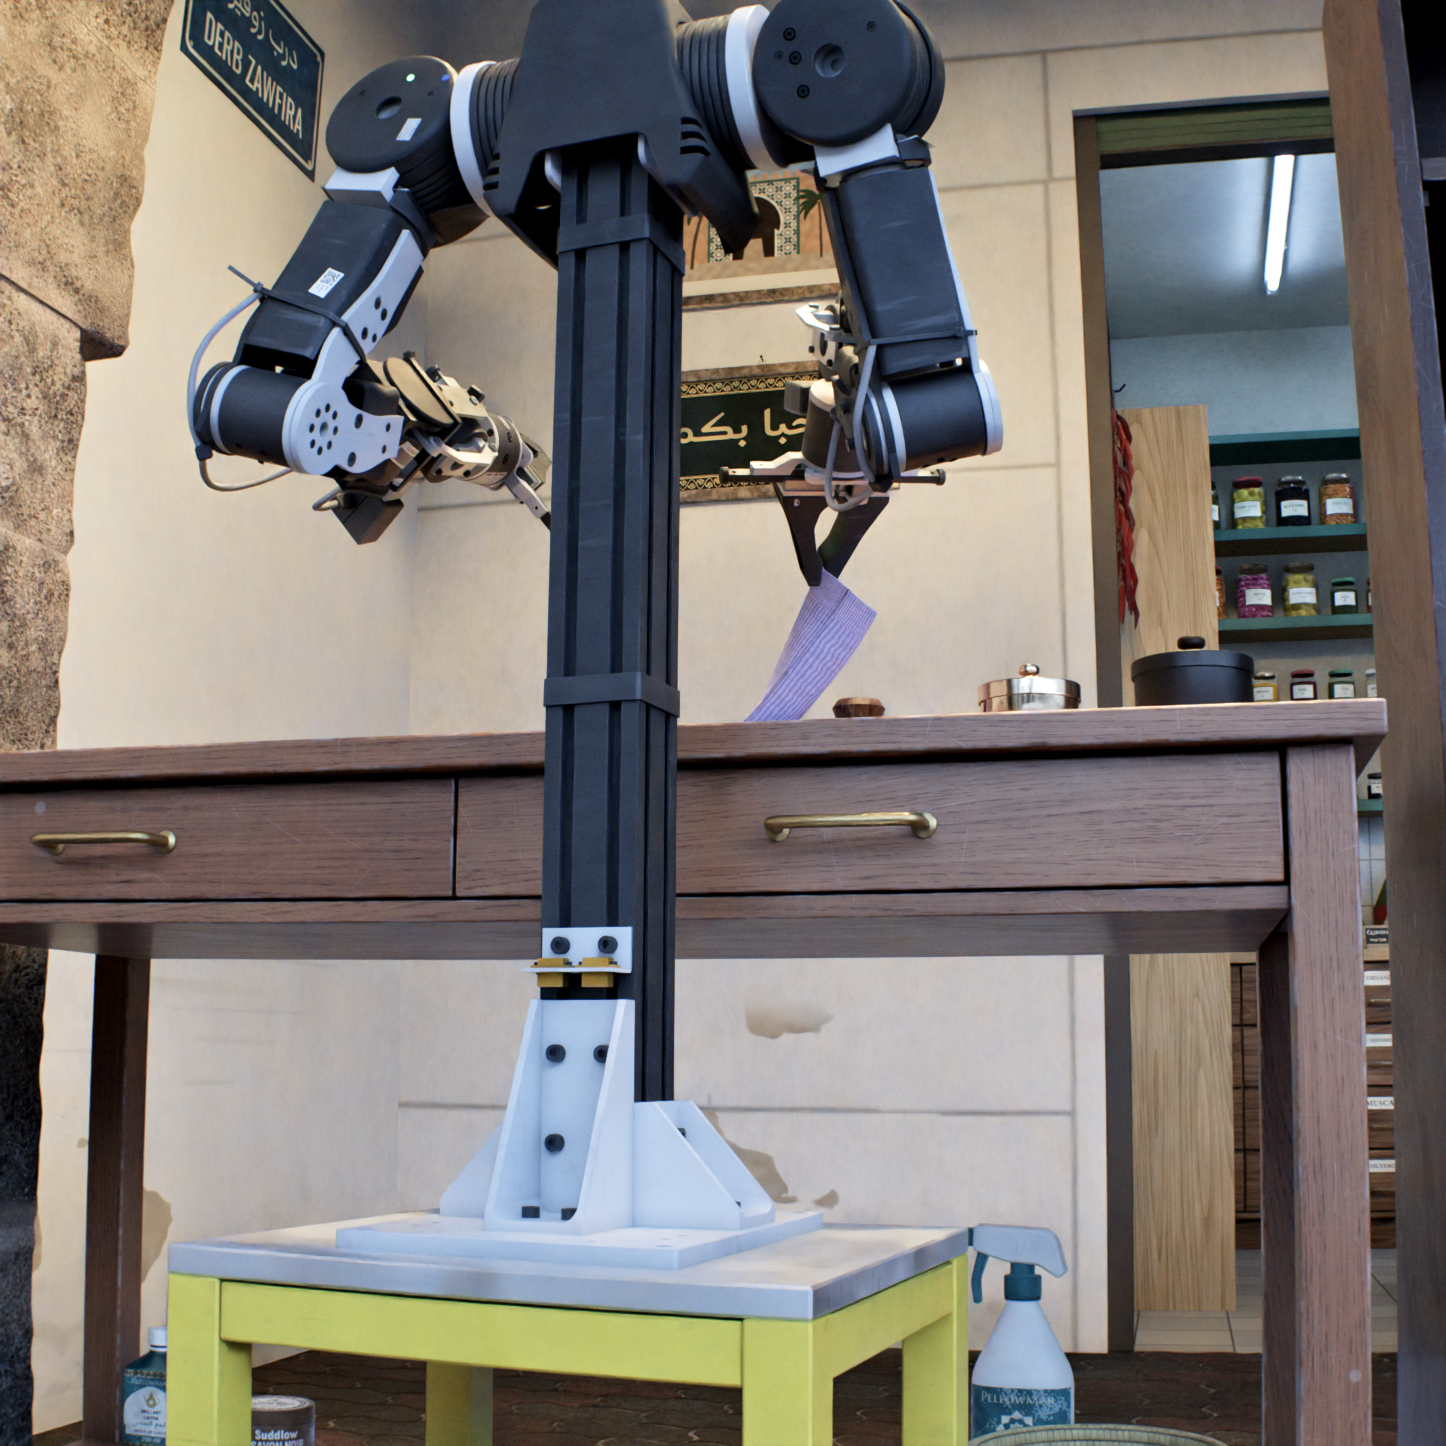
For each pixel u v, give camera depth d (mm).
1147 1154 4119
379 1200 3797
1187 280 5858
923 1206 3616
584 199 1137
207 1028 3139
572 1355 861
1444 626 1305
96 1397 1823
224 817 1343
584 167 1141
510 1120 1001
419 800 1307
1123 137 3939
